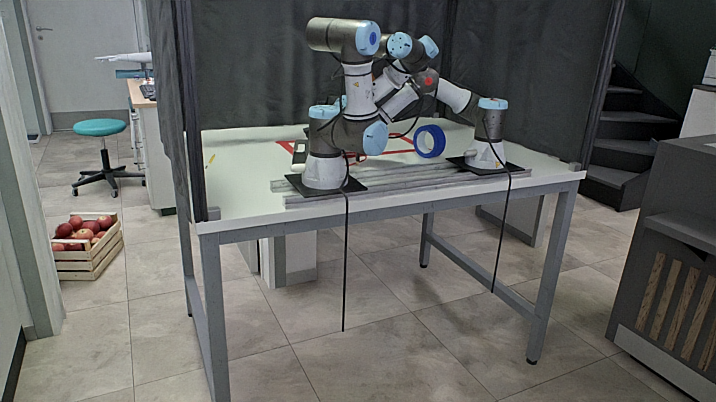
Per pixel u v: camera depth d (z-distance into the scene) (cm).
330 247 283.4
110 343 196.5
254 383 179.1
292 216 122.7
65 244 243.7
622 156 386.5
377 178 145.7
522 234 300.7
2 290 171.9
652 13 410.2
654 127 403.0
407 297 237.3
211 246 117.2
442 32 225.1
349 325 214.3
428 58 130.6
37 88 470.2
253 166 154.2
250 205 124.1
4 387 159.3
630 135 406.3
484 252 285.6
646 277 182.3
